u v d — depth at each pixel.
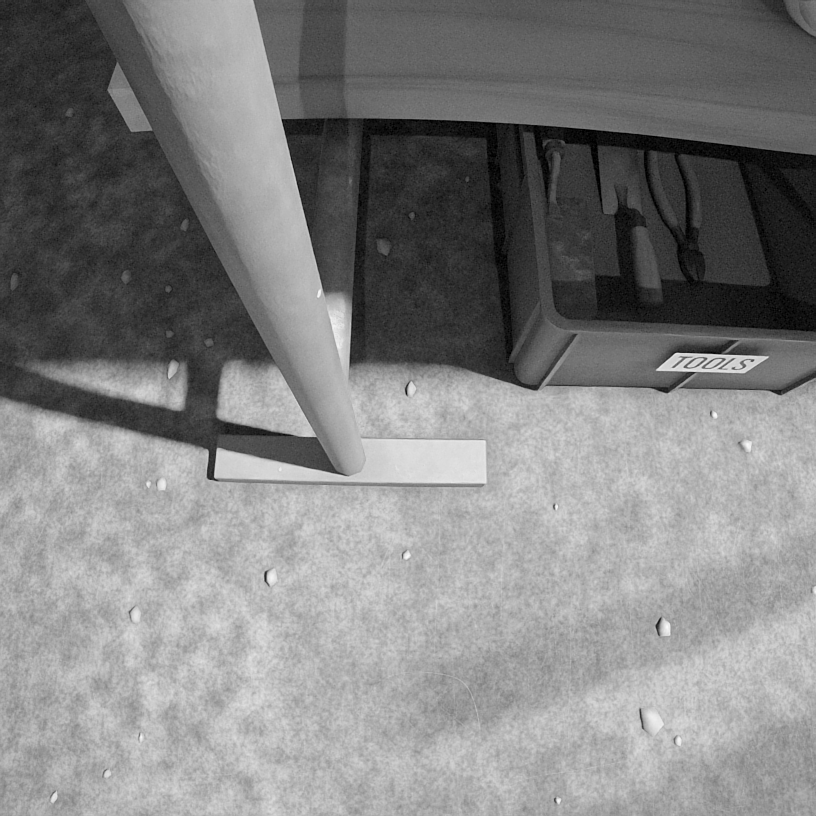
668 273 0.568
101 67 0.664
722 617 0.465
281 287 0.174
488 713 0.440
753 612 0.466
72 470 0.497
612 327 0.399
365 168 0.609
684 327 0.400
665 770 0.424
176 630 0.456
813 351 0.433
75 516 0.484
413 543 0.485
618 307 0.554
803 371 0.478
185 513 0.488
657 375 0.497
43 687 0.435
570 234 0.563
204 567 0.474
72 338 0.540
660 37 0.348
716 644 0.458
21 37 0.685
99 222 0.584
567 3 0.356
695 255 0.563
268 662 0.450
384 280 0.564
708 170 0.617
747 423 0.524
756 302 0.561
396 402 0.525
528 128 0.457
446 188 0.602
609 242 0.578
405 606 0.468
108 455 0.503
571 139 0.623
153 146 0.619
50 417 0.513
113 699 0.435
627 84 0.331
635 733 0.434
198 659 0.449
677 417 0.525
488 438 0.515
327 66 0.329
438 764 0.426
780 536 0.489
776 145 0.357
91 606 0.459
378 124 0.631
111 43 0.089
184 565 0.474
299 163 0.611
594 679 0.449
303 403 0.291
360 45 0.336
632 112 0.342
